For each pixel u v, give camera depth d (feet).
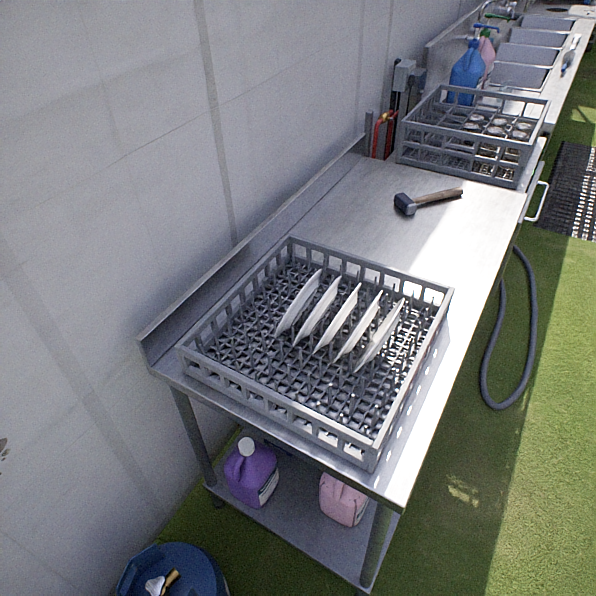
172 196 3.630
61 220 2.814
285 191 5.232
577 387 6.721
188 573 4.019
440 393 3.302
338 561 4.532
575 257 8.974
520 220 5.799
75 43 2.525
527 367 6.904
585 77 16.697
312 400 3.293
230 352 3.637
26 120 2.422
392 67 6.880
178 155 3.534
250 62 3.887
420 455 2.954
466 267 4.350
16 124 2.386
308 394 3.273
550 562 5.023
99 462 3.929
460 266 4.364
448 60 8.251
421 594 4.849
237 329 3.790
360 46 5.694
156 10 2.921
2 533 3.227
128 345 3.741
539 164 6.888
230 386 3.291
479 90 6.676
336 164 5.431
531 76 8.867
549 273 8.643
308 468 5.260
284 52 4.300
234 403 3.296
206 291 3.895
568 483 5.663
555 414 6.400
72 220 2.879
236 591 4.926
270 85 4.272
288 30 4.244
